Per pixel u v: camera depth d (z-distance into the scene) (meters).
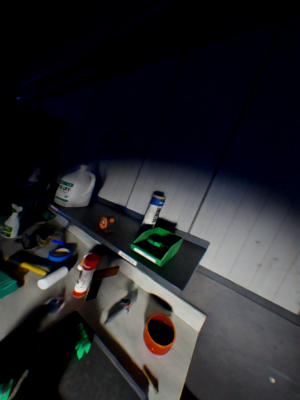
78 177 0.675
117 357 0.404
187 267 0.395
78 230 1.012
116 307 0.553
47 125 1.351
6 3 1.493
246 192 0.517
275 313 0.441
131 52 0.824
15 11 1.557
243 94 0.562
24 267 0.642
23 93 2.311
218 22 0.578
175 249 0.430
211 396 0.499
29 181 0.940
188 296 0.580
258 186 0.500
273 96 0.509
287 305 0.427
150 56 0.863
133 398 0.334
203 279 0.558
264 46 0.543
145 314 0.552
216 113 0.609
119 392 0.338
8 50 2.207
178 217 0.644
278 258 0.450
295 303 0.419
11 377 0.325
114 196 0.883
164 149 0.728
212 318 0.526
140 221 0.716
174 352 0.448
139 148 0.820
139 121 0.847
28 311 0.468
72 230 1.052
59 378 0.338
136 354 0.421
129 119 0.895
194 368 0.537
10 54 2.290
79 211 0.654
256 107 0.533
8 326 0.417
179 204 0.649
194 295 0.568
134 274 0.712
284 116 0.485
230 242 0.525
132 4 1.025
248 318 0.471
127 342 0.446
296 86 0.478
